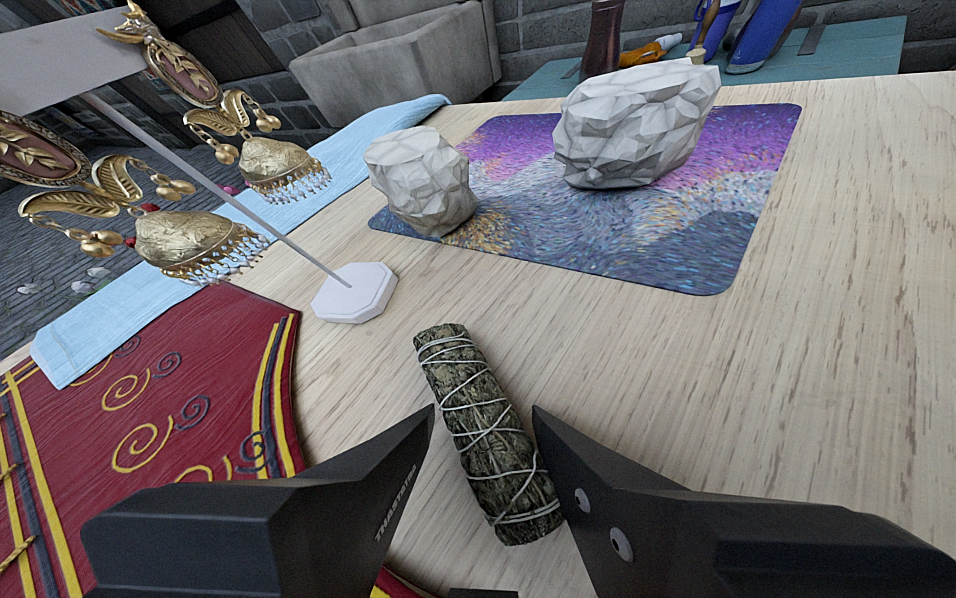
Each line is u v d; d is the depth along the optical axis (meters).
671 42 0.816
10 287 2.268
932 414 0.090
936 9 0.644
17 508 0.148
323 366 0.160
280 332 0.178
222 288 0.227
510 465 0.088
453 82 0.997
